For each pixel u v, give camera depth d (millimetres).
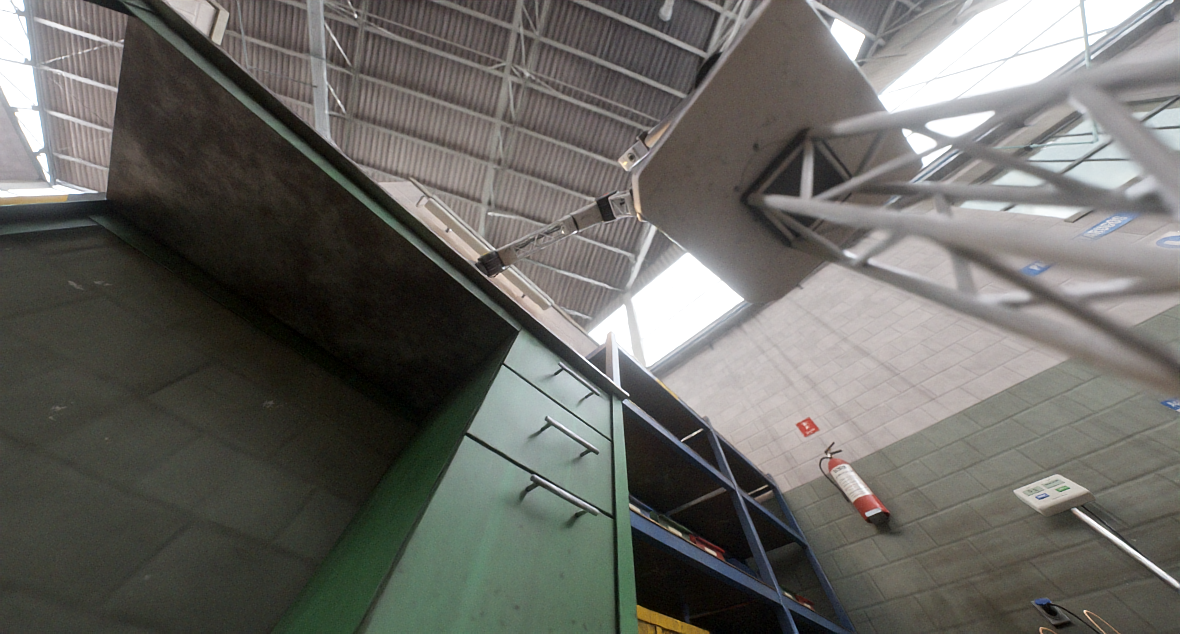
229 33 6346
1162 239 1518
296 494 648
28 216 554
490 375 634
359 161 7459
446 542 338
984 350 1838
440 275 746
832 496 1934
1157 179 95
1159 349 110
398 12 6556
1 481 392
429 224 1863
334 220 680
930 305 2284
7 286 499
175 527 492
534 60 7012
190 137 590
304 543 607
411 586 287
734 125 352
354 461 780
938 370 1962
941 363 1975
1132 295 138
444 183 7755
